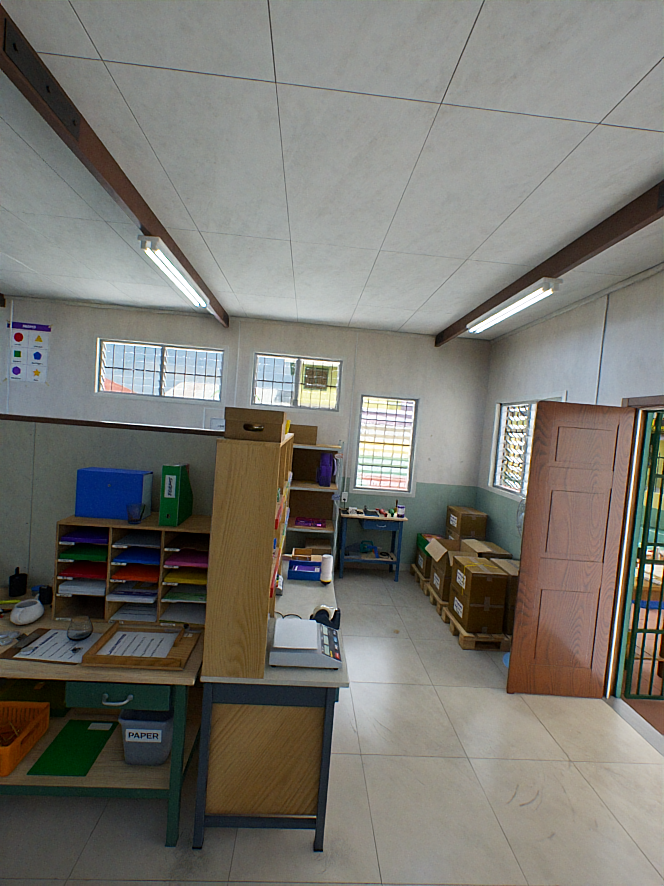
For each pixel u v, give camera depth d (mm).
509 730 2390
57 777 1610
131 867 1518
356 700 2546
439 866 1608
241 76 1390
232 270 3233
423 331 4698
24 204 2419
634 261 2527
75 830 1635
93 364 4644
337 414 4823
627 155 1619
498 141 1598
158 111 1583
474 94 1388
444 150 1673
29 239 2937
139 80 1441
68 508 2181
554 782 2049
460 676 2887
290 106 1505
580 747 2301
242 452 1522
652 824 1862
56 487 2172
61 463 2168
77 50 1339
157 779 1636
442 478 4943
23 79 1312
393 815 1806
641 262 2533
